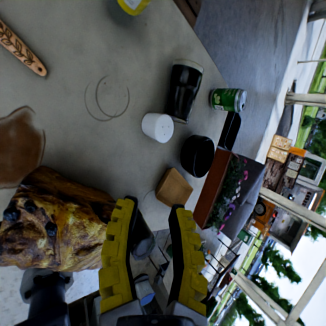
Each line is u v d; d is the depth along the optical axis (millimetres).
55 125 220
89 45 211
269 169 4616
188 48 338
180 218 115
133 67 272
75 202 185
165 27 282
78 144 255
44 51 177
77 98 228
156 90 324
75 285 489
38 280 337
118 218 101
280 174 4317
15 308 361
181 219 114
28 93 182
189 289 73
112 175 325
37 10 157
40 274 345
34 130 202
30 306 297
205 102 451
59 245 153
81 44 204
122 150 321
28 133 197
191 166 381
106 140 289
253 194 1654
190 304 67
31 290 336
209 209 1069
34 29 162
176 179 478
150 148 371
